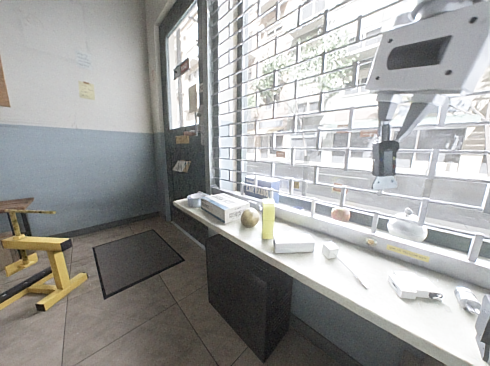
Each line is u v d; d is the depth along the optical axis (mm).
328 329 678
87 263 1192
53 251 860
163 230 1744
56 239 876
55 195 1422
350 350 622
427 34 209
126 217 1853
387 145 272
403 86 238
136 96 1768
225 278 755
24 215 1270
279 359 665
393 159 275
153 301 914
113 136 1673
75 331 734
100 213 1675
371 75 278
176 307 885
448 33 192
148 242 1497
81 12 1376
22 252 877
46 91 1303
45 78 1289
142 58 1754
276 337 690
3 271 1067
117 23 1559
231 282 724
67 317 795
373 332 559
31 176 1306
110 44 1548
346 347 632
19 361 612
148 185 1982
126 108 1719
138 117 1811
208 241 826
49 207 1403
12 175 1234
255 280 609
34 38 1217
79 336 715
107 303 885
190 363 643
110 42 1545
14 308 821
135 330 756
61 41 1320
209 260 841
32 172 1307
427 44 201
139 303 897
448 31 192
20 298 880
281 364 648
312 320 727
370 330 565
